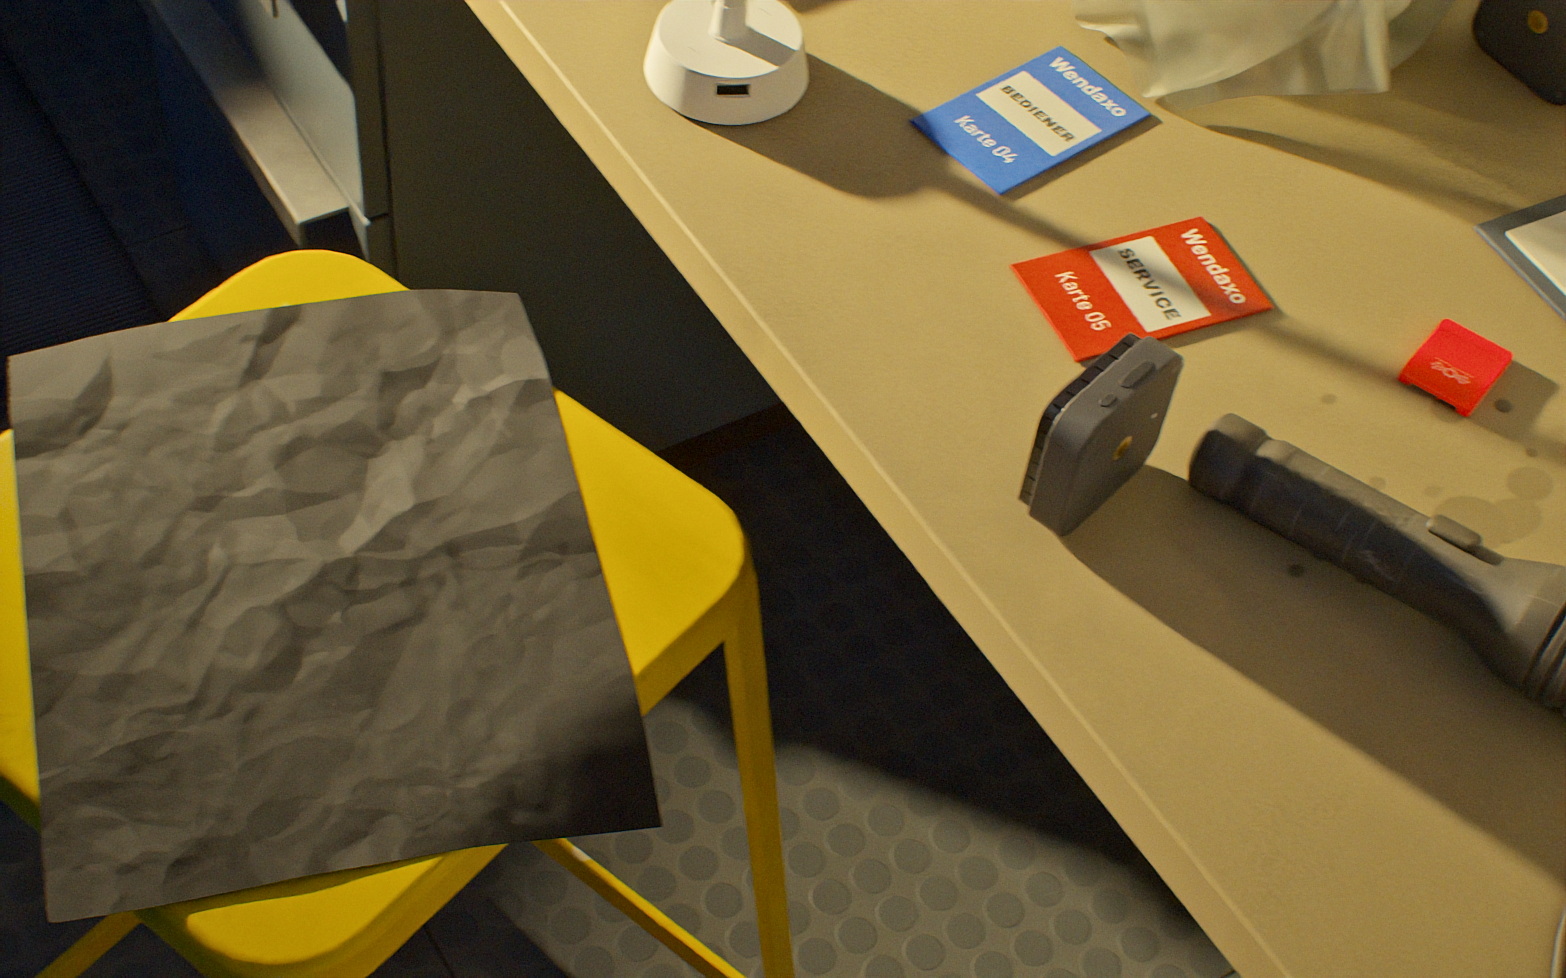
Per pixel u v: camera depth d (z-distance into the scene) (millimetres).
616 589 847
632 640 832
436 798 779
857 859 1518
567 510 869
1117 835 1547
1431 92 926
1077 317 819
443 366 914
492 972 1441
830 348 802
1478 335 826
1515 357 827
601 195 1431
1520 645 699
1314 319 831
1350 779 697
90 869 751
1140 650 723
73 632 813
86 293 1801
